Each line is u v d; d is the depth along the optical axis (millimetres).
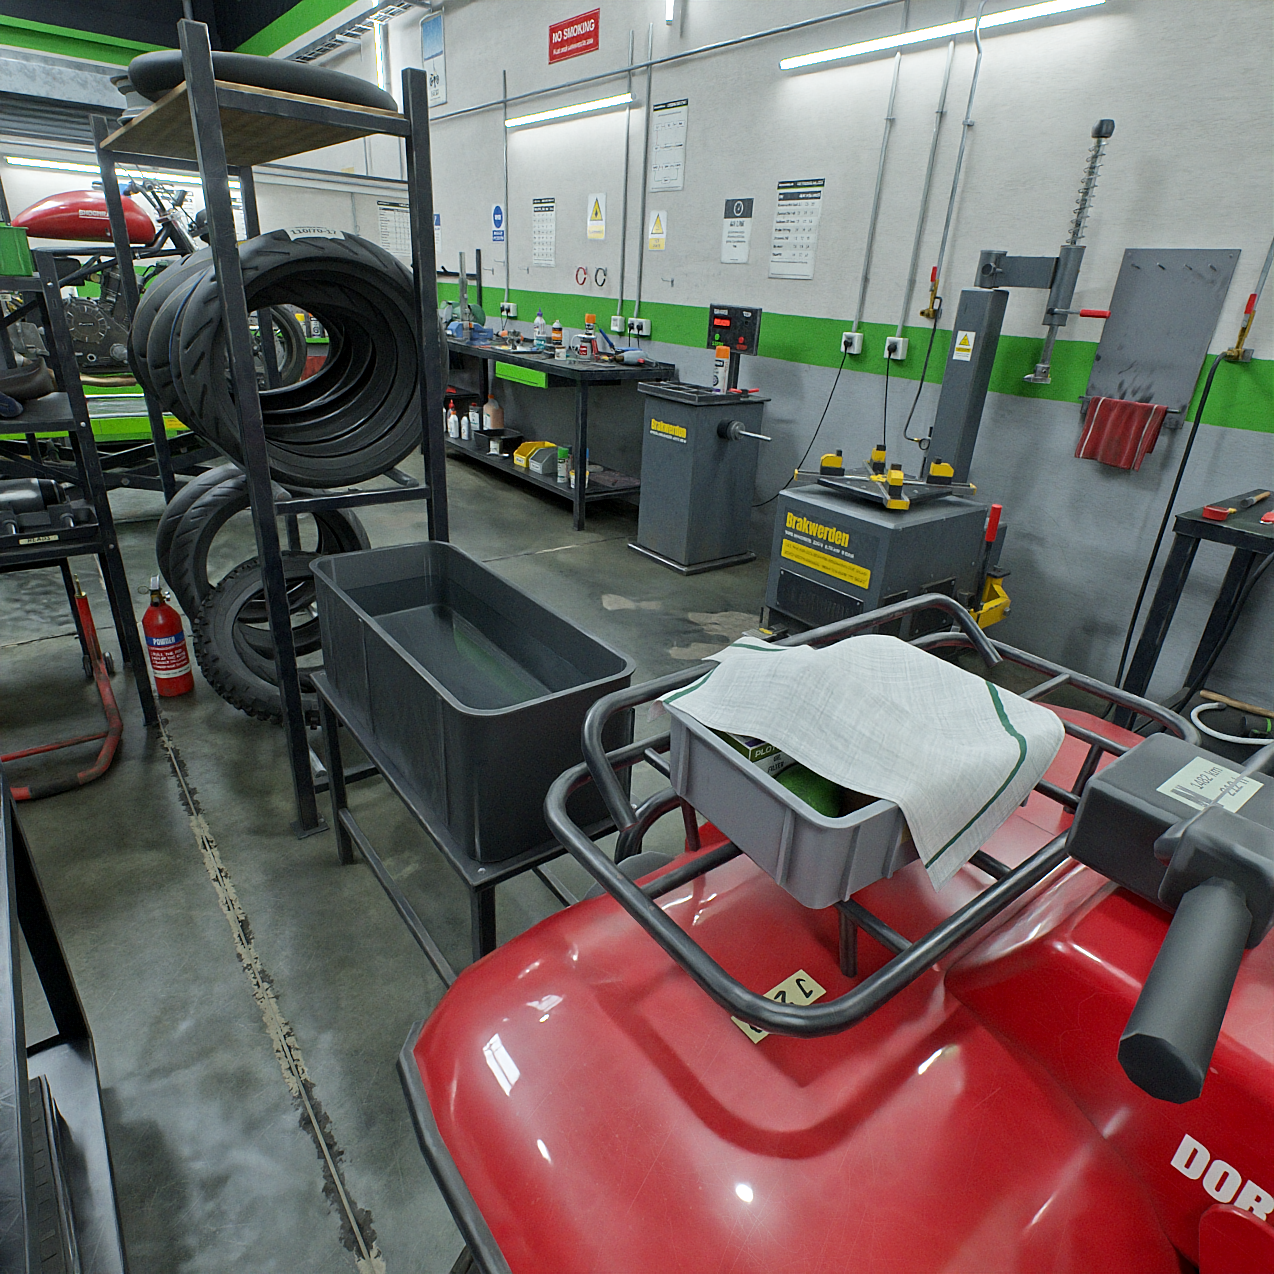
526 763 1169
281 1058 1450
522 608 1528
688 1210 535
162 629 2505
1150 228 2590
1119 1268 559
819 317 3701
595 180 4788
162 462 2776
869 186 3357
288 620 1801
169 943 1677
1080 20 2623
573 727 1203
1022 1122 607
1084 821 663
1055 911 701
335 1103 1379
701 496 3877
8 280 1888
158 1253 1158
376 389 2179
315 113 1491
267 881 1859
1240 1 2298
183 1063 1431
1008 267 2793
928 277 3233
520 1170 577
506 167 5518
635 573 3951
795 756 685
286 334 4369
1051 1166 588
